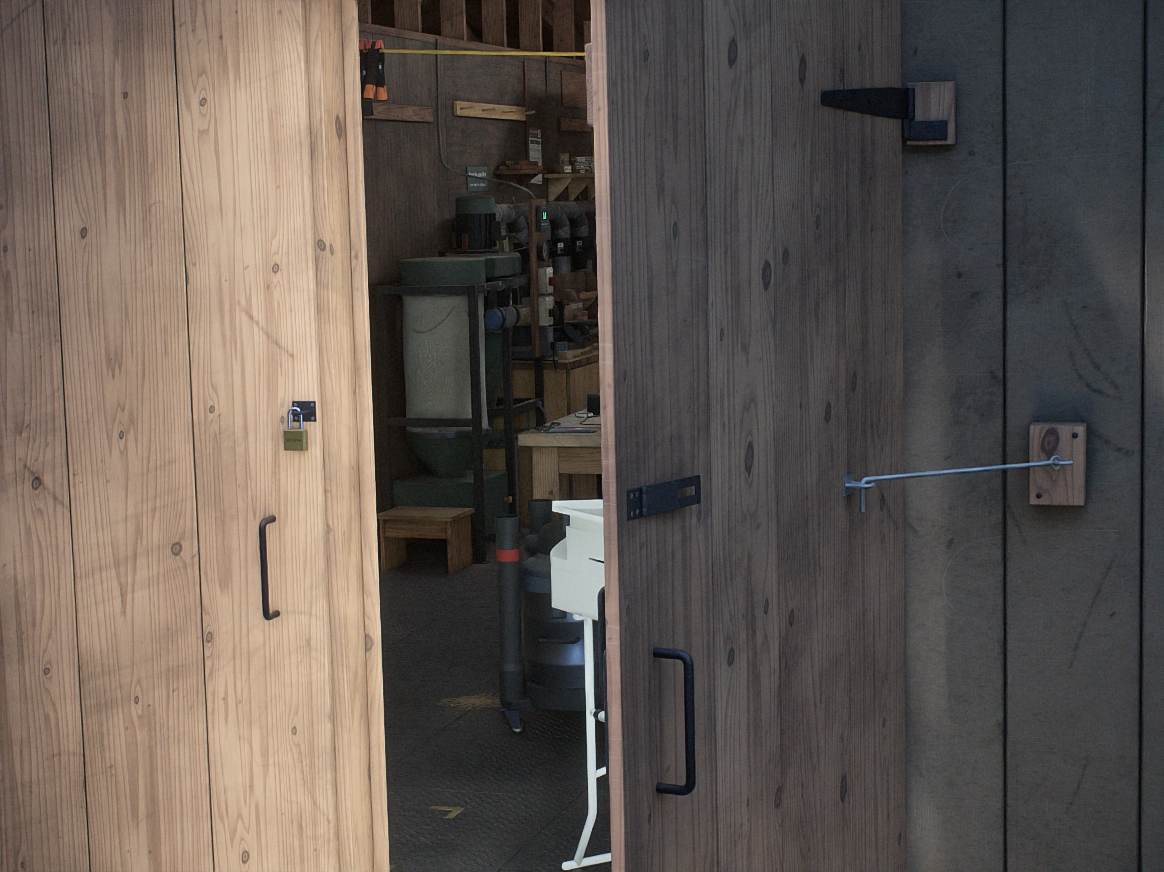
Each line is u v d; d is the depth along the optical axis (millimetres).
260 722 3557
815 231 2825
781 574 2760
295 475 3483
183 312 3506
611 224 2296
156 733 3617
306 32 3404
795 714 2820
